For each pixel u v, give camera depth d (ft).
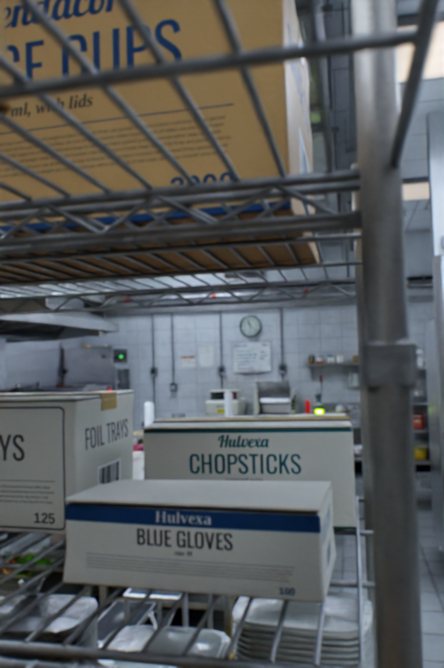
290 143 1.634
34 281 2.598
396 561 1.099
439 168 13.263
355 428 26.546
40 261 2.229
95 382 26.957
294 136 1.751
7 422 2.350
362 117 1.160
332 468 2.254
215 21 1.645
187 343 28.368
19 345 23.936
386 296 1.121
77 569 1.755
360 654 1.302
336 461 2.254
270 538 1.602
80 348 27.181
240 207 1.251
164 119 1.666
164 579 1.678
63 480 2.271
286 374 27.300
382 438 1.117
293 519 1.591
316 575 1.570
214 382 28.010
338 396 26.761
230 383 27.844
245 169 1.611
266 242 1.851
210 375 28.065
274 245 2.043
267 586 1.600
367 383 1.126
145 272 2.572
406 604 1.094
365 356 1.130
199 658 1.318
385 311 1.121
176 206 1.282
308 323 27.179
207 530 1.648
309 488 1.856
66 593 10.998
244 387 27.694
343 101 12.695
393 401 1.111
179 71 0.738
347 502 2.244
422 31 0.665
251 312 27.766
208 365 28.099
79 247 1.422
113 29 1.714
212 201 1.350
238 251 2.137
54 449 2.288
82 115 1.724
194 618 11.430
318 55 0.704
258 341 27.600
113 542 1.726
